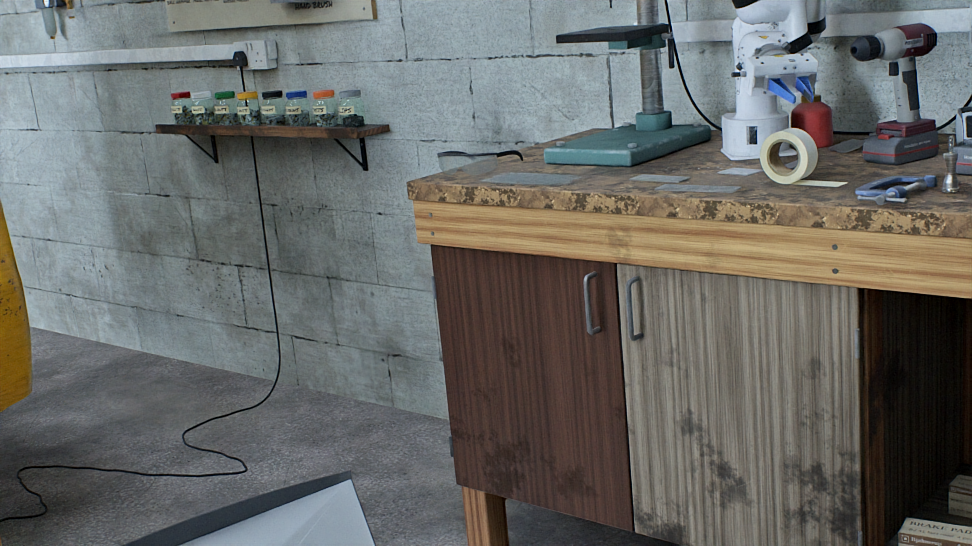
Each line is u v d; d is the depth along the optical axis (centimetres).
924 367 226.9
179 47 392.9
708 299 211.6
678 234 210.0
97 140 443.3
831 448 203.6
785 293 201.6
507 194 231.0
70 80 444.4
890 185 199.7
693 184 216.4
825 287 196.6
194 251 422.1
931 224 179.5
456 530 289.9
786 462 210.1
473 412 256.9
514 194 229.9
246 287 408.3
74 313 487.0
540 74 305.9
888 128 218.4
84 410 400.7
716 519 223.0
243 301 411.4
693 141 256.3
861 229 186.8
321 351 391.5
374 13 335.5
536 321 238.7
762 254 200.4
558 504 247.9
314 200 374.3
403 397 371.6
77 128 449.7
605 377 231.2
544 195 225.3
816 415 203.8
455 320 253.2
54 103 455.4
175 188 419.6
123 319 463.9
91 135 445.0
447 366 258.3
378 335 371.6
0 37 467.9
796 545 213.2
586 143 252.1
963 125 216.2
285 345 402.9
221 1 374.7
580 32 247.9
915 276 184.5
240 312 414.1
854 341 195.8
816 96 239.8
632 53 287.2
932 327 228.3
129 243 447.1
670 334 218.8
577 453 240.9
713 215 203.1
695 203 204.7
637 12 257.0
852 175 210.8
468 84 322.0
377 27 337.9
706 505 223.6
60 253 481.2
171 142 414.1
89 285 473.3
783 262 198.3
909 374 221.0
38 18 447.3
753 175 219.3
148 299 448.9
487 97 319.0
